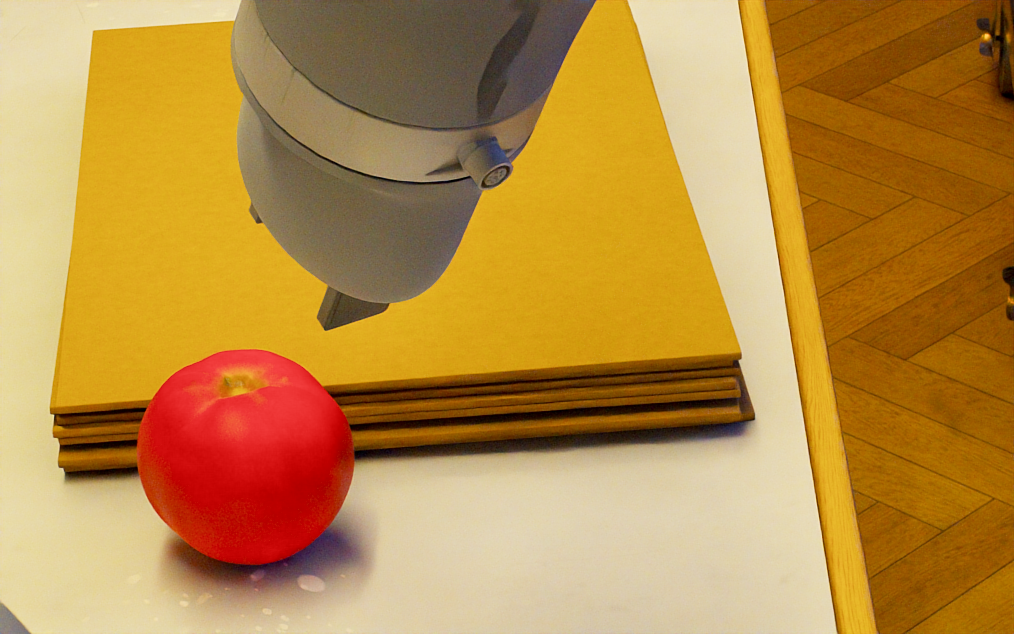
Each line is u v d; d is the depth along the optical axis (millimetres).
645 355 881
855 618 800
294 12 649
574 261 938
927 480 2490
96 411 874
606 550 834
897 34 3363
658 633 796
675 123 1095
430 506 859
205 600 819
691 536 839
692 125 1093
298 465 801
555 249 946
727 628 797
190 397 812
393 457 885
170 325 910
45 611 817
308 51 652
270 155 706
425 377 874
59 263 1010
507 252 946
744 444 884
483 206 977
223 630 805
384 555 836
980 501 2457
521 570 827
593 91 1059
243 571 832
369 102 654
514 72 652
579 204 976
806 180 3026
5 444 901
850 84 3241
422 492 866
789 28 3391
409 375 875
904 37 3354
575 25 655
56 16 1214
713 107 1107
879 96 3209
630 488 864
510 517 852
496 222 966
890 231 2914
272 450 797
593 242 950
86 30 1199
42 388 931
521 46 644
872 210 2957
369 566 832
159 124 1047
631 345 887
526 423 883
